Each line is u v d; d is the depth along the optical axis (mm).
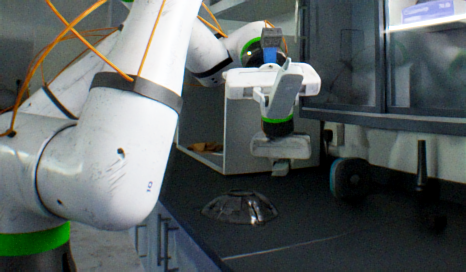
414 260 714
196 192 1208
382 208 1067
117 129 453
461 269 659
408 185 1244
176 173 1459
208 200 1127
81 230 726
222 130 2139
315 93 876
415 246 784
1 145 479
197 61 954
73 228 732
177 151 1946
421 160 1149
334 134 1584
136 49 515
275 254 756
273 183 1366
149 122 476
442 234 844
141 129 466
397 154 1330
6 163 461
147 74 500
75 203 419
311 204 1116
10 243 458
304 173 1537
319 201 1147
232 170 1458
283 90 771
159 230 1170
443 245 779
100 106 467
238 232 876
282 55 933
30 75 432
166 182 1312
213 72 992
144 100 482
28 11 3744
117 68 475
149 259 1426
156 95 492
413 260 714
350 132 1557
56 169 437
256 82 838
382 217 988
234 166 1465
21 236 466
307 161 1623
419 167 1147
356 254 755
